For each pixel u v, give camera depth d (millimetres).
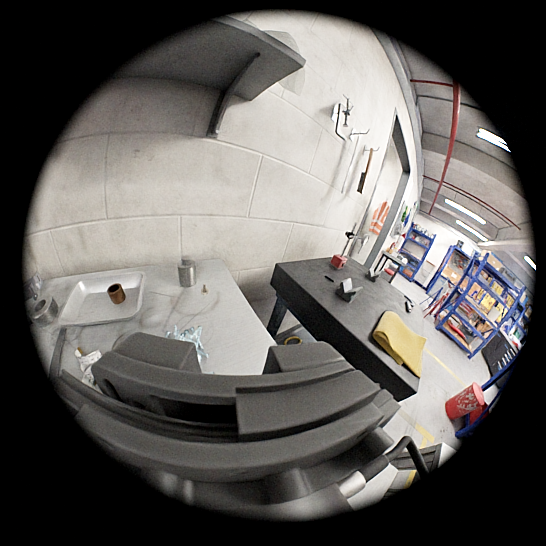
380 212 2175
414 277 4116
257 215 439
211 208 343
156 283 265
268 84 147
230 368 177
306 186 482
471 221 1590
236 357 196
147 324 179
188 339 179
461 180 1120
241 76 106
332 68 196
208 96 163
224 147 268
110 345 112
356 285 533
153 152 180
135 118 106
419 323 389
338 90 273
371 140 521
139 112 103
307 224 599
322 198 564
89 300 136
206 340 204
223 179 317
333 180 541
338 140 427
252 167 340
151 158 185
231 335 229
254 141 296
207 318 243
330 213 652
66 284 111
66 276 122
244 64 89
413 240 3715
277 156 357
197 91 142
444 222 2901
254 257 528
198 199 309
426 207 3388
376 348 266
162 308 221
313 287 440
